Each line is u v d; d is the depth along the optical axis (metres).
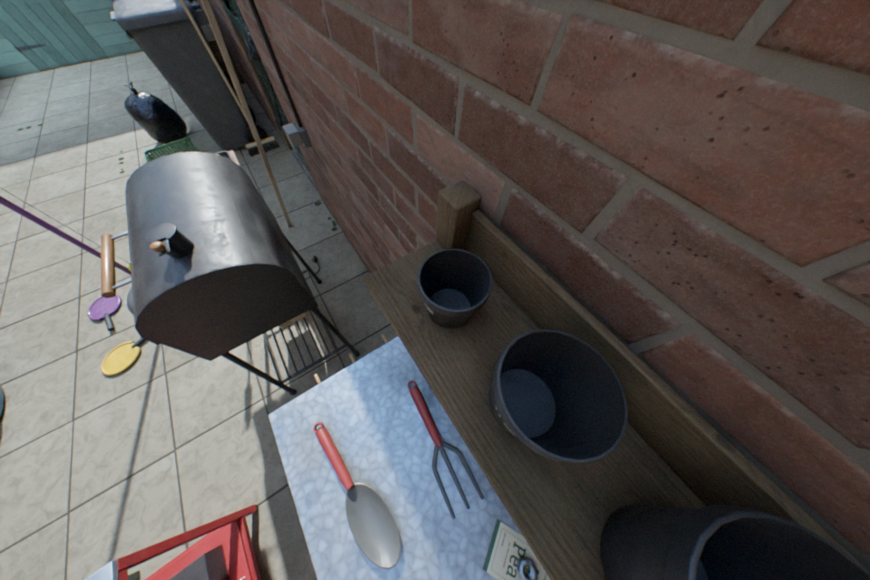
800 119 0.129
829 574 0.165
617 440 0.202
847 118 0.119
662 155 0.180
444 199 0.350
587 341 0.288
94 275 1.889
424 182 0.497
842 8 0.108
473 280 0.345
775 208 0.149
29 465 1.298
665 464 0.276
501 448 0.285
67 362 1.564
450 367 0.331
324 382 0.665
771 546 0.186
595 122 0.205
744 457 0.211
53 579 1.091
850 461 0.175
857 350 0.148
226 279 0.687
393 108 0.467
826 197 0.133
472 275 0.342
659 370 0.262
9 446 1.342
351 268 1.894
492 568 0.486
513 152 0.286
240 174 0.984
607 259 0.255
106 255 0.774
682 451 0.250
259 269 0.722
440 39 0.297
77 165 2.576
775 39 0.124
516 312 0.369
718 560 0.223
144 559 0.707
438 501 0.540
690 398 0.248
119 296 1.781
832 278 0.144
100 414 1.414
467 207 0.345
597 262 0.263
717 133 0.154
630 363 0.253
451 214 0.353
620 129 0.193
